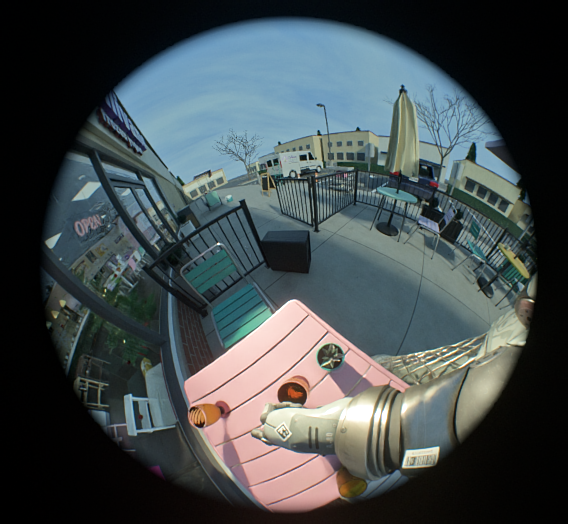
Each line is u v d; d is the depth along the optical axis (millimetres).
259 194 5285
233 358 370
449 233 1209
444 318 645
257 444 132
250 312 793
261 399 258
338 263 1525
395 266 1290
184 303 1056
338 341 362
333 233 1996
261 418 59
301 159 6575
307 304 1227
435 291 880
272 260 1460
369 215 2270
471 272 721
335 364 274
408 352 635
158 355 895
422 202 2526
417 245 1430
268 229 2492
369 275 1301
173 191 4656
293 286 1415
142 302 1052
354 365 292
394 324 857
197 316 1261
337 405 51
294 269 1476
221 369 338
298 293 1339
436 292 867
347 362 305
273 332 429
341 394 236
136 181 980
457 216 939
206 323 1232
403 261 1306
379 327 890
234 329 718
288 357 356
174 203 3723
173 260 1033
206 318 1281
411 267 1209
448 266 992
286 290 1395
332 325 1026
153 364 785
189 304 1106
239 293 923
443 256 1131
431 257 1202
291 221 2557
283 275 1559
